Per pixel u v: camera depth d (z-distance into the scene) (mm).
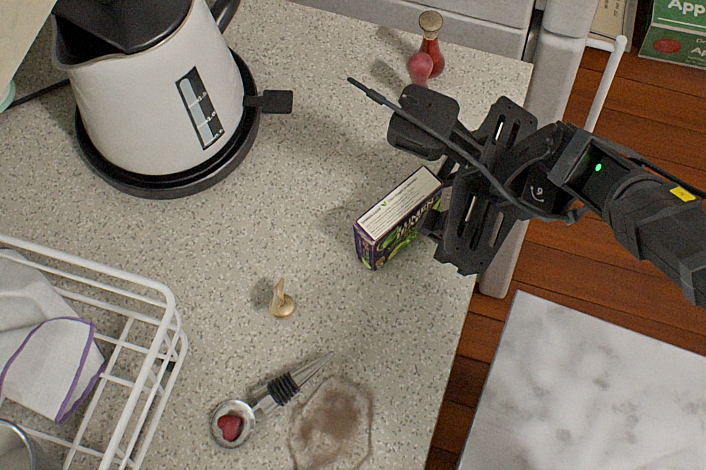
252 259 923
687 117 2030
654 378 829
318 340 884
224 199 953
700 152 1990
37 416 851
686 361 837
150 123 861
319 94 1012
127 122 859
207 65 861
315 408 854
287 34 1049
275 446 839
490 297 1840
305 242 931
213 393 861
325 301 902
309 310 898
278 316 891
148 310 898
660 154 1988
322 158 975
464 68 1027
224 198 954
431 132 743
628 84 2070
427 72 932
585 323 853
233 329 889
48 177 965
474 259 779
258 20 1058
